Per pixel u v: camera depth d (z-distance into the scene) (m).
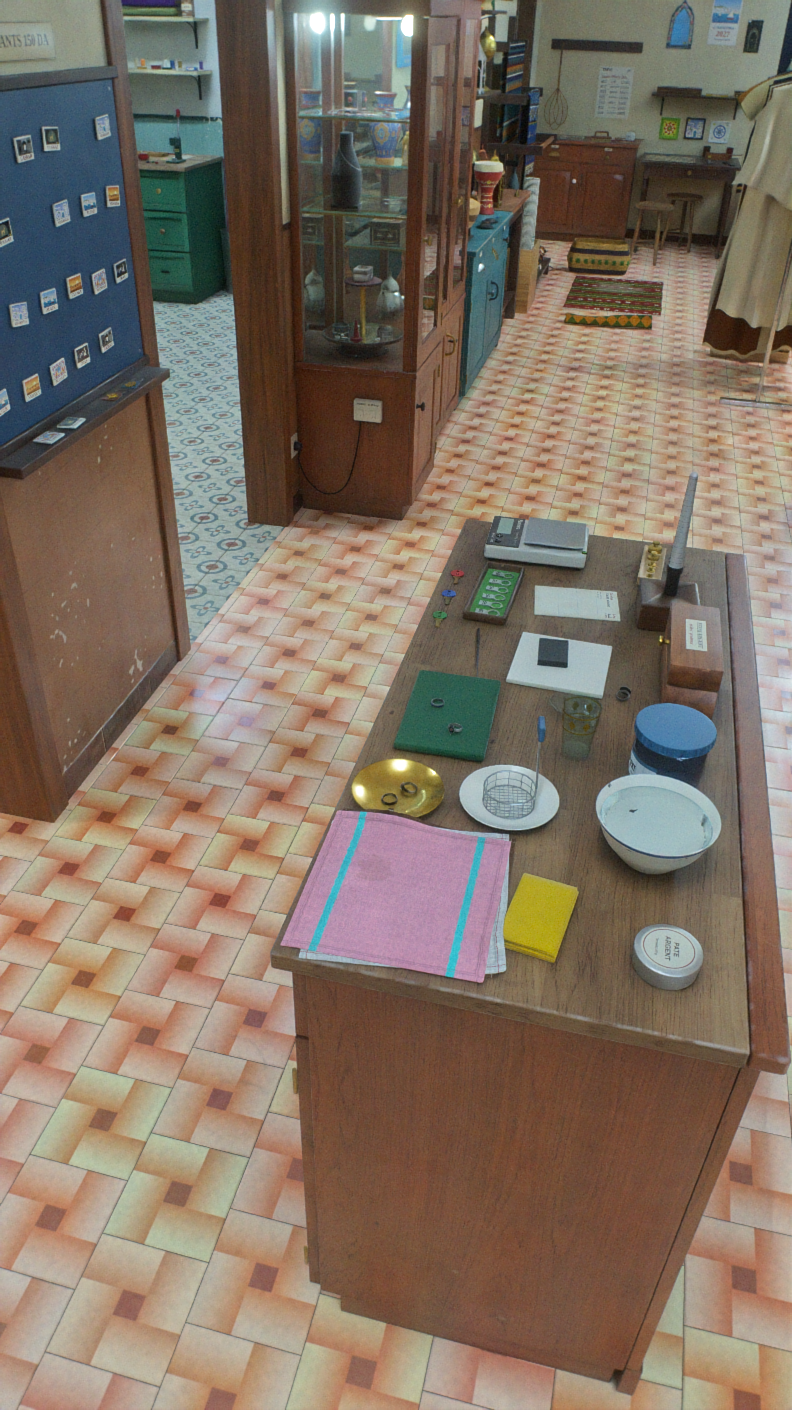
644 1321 1.404
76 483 2.455
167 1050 2.044
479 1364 1.579
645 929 1.113
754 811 1.322
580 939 1.134
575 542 1.870
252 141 3.280
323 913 1.153
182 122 6.914
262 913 2.358
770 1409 1.533
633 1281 1.348
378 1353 1.589
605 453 4.843
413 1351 1.593
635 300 7.416
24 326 2.123
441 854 1.237
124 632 2.836
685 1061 1.068
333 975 1.104
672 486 4.528
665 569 1.888
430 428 4.232
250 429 3.869
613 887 1.202
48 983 2.174
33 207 2.083
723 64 8.523
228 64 3.166
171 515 2.988
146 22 6.609
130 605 2.846
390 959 1.100
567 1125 1.183
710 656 1.454
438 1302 1.517
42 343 2.198
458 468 4.638
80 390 2.382
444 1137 1.259
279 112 3.319
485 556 1.892
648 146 9.007
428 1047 1.162
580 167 8.843
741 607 1.775
